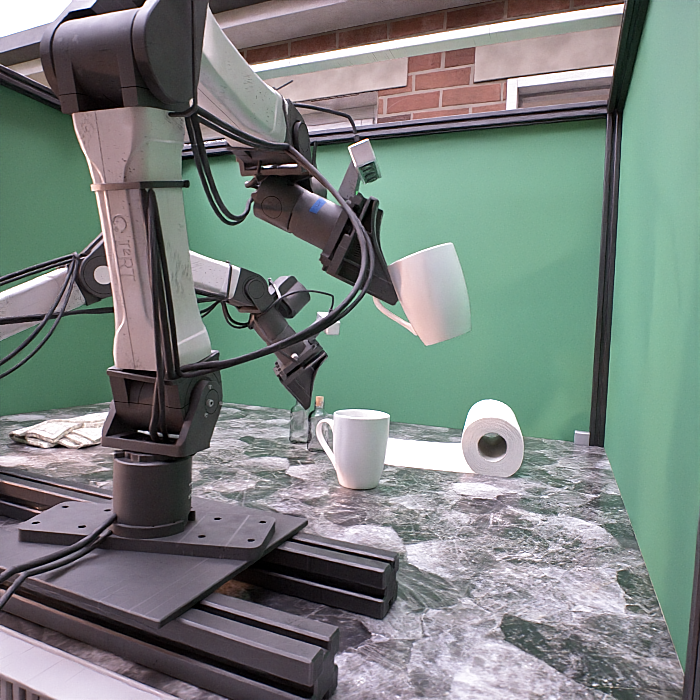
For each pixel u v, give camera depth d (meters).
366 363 1.355
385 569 0.407
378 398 1.344
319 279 1.404
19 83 1.106
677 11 0.512
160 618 0.311
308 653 0.295
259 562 0.454
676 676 0.347
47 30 0.358
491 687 0.331
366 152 0.581
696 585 0.226
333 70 2.121
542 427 1.193
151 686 0.317
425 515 0.649
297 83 2.185
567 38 1.778
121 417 0.436
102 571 0.366
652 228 0.618
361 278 0.469
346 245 0.589
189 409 0.420
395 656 0.360
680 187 0.466
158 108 0.366
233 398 1.512
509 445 0.845
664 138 0.562
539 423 1.196
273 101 0.546
